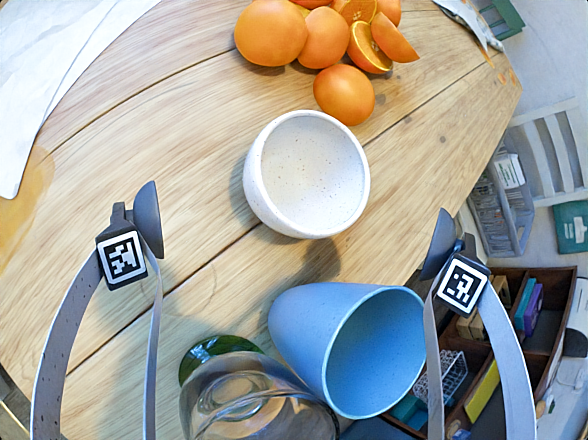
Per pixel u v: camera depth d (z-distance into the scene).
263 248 0.241
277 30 0.199
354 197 0.217
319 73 0.273
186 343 0.206
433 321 0.079
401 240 0.309
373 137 0.304
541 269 1.058
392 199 0.308
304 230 0.180
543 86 0.671
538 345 0.979
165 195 0.210
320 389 0.132
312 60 0.245
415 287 1.326
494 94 0.497
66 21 0.160
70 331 0.061
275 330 0.198
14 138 0.145
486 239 0.852
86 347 0.168
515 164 0.751
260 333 0.233
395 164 0.315
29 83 0.148
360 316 0.223
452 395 1.150
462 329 1.245
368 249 0.288
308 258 0.258
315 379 0.135
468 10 0.543
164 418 0.187
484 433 0.800
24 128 0.149
